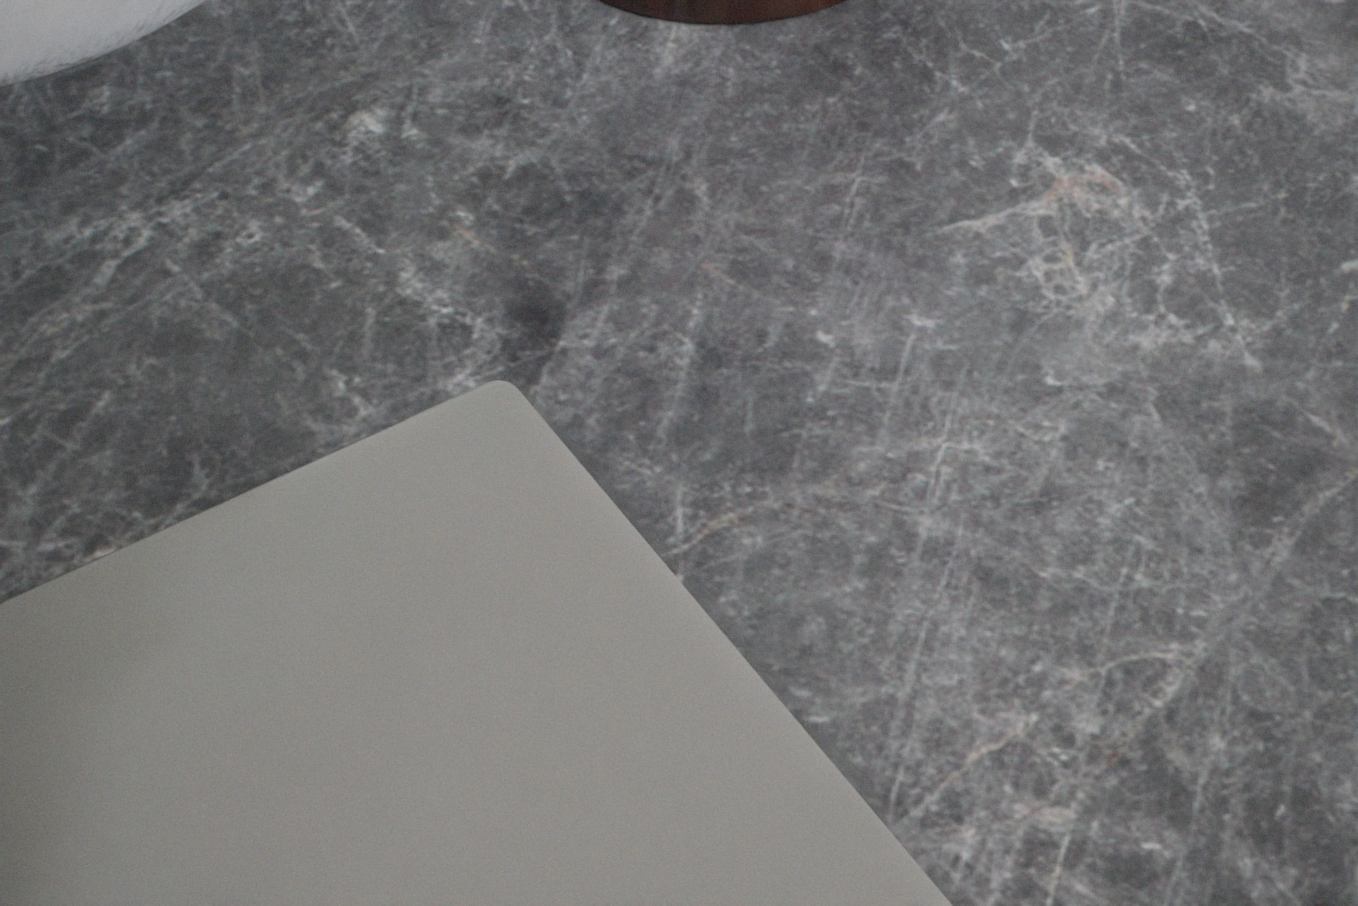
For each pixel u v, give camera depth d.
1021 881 0.734
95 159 0.864
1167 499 0.799
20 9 0.688
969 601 0.780
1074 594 0.782
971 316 0.834
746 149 0.868
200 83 0.881
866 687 0.765
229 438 0.808
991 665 0.769
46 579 0.782
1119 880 0.735
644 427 0.811
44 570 0.783
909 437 0.810
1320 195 0.860
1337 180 0.863
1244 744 0.757
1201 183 0.862
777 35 0.894
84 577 0.781
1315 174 0.864
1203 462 0.806
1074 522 0.795
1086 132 0.873
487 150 0.867
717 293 0.838
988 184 0.861
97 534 0.790
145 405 0.814
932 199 0.858
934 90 0.882
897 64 0.887
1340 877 0.735
